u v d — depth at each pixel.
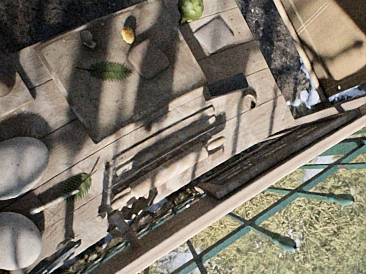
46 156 0.637
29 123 0.624
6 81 0.549
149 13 0.684
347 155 0.814
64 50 0.604
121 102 0.698
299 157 0.393
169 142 0.811
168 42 0.725
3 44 1.096
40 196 0.665
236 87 0.819
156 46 0.694
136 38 0.682
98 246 1.484
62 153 0.677
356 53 2.137
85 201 0.726
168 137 0.812
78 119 0.683
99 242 1.484
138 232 1.515
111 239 1.510
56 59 0.600
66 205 0.702
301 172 2.040
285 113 0.982
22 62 0.590
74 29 0.607
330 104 0.985
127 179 0.775
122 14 0.652
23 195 0.644
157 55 0.700
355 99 0.785
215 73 0.843
